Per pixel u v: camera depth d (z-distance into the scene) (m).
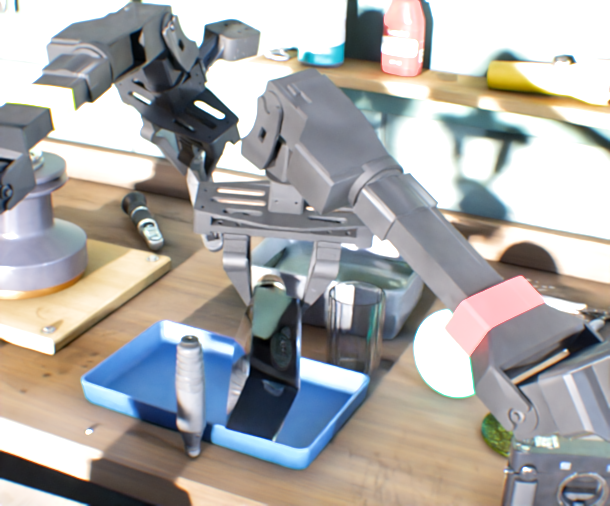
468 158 1.471
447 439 1.052
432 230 0.689
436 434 1.060
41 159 1.287
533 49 1.349
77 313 1.244
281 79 0.749
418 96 1.330
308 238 0.825
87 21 0.862
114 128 1.718
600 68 1.248
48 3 1.653
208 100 0.976
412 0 1.341
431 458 1.019
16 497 1.021
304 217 0.815
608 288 1.407
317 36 1.383
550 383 0.580
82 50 0.811
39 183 1.242
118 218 1.591
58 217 1.587
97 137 1.740
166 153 1.042
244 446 1.007
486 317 0.636
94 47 0.808
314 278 0.850
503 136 1.436
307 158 0.700
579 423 0.570
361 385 1.093
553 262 1.443
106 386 1.118
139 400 1.050
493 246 1.473
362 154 0.710
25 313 1.238
